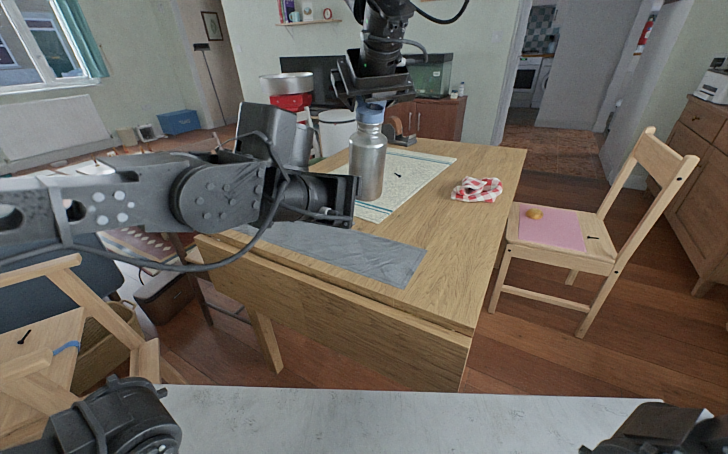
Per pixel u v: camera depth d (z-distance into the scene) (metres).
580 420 0.411
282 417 0.429
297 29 3.494
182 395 0.462
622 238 2.004
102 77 4.191
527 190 2.681
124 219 0.207
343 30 3.234
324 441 0.401
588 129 4.270
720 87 1.773
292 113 0.284
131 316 1.400
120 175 0.220
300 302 0.744
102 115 4.292
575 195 2.563
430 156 1.309
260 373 1.270
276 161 0.279
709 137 1.730
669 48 2.193
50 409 0.590
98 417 0.254
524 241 1.249
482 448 0.387
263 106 0.270
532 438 0.395
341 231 0.818
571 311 1.492
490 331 1.409
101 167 2.392
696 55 2.095
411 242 0.763
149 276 1.849
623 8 3.558
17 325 1.241
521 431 0.402
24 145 3.646
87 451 0.235
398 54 0.411
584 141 3.840
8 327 1.218
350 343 0.719
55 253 1.295
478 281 0.631
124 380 0.295
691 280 1.645
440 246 0.743
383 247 0.746
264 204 0.306
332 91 3.439
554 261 1.221
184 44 4.557
